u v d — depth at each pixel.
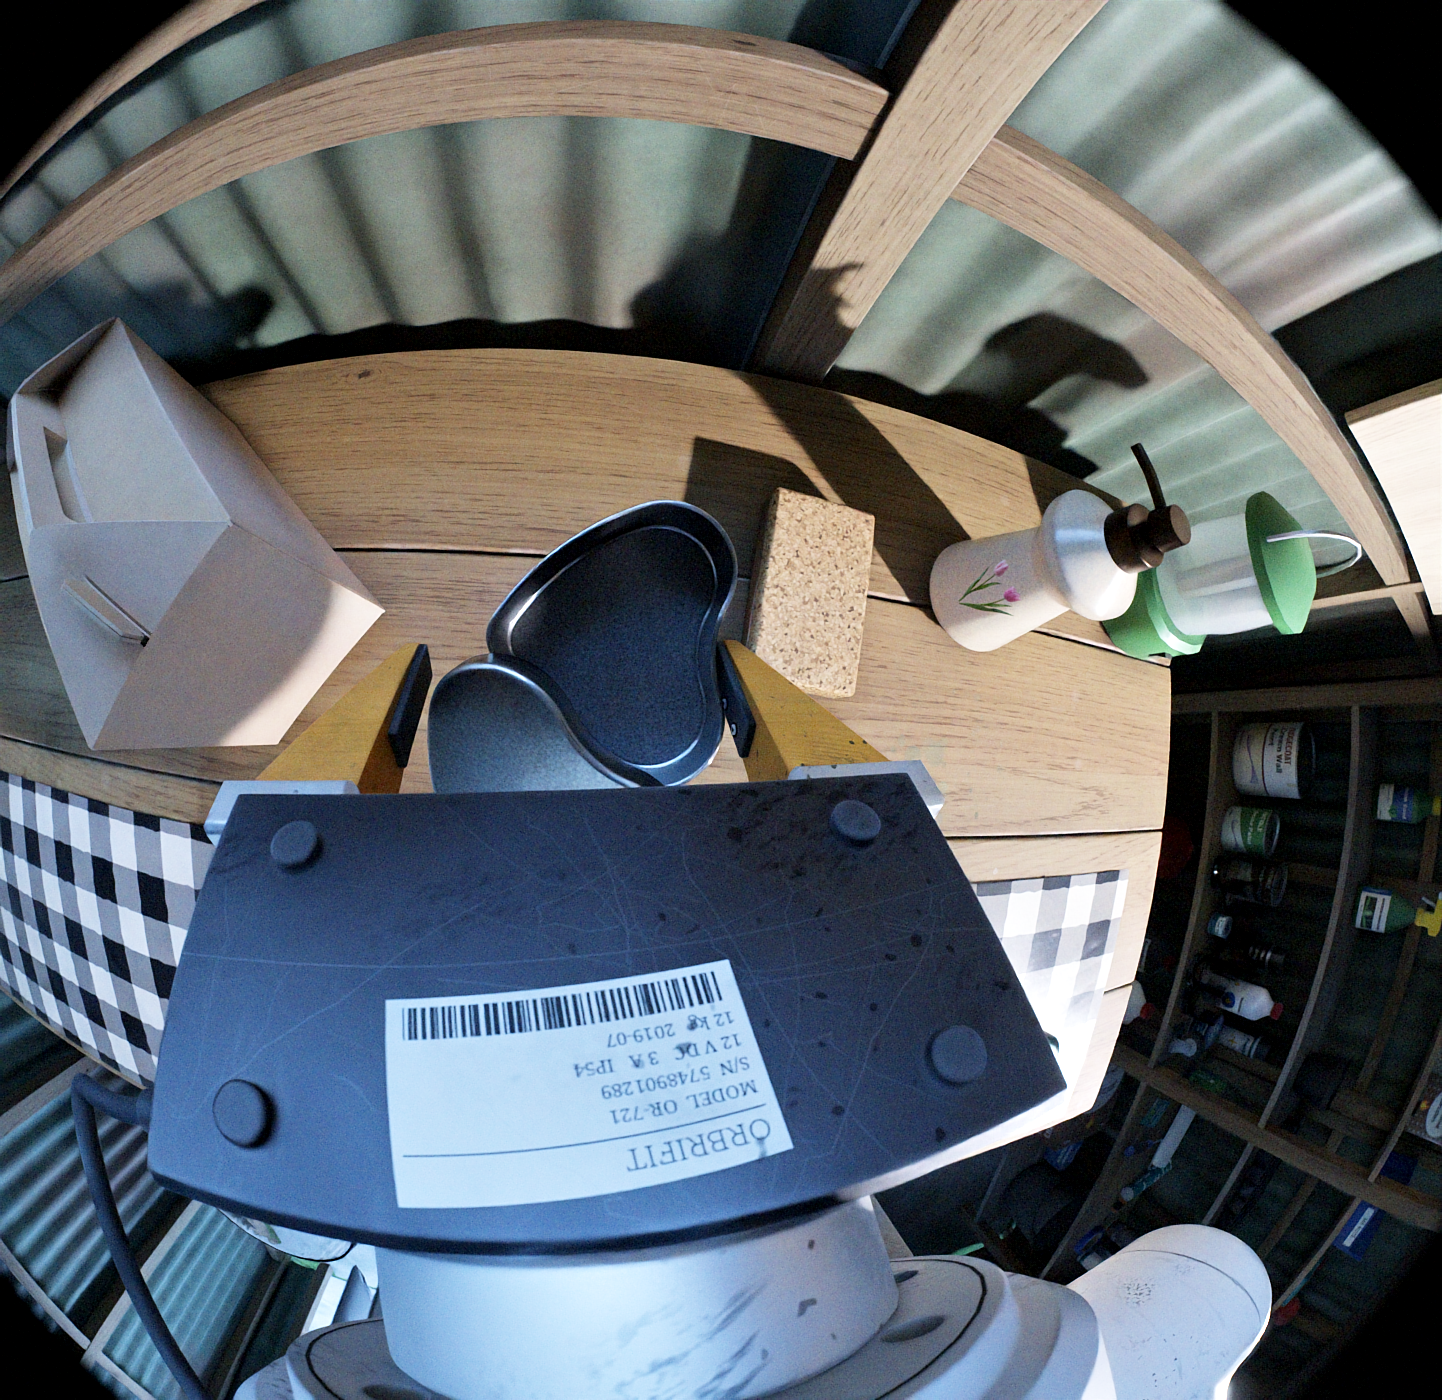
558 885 0.051
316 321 0.275
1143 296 0.166
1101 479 0.455
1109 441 0.379
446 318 0.313
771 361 0.311
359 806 0.053
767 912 0.053
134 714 0.130
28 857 0.198
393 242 0.214
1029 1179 1.198
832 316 0.258
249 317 0.237
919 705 0.328
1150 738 0.372
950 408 0.408
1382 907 0.437
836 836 0.061
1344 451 0.179
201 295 0.198
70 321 0.123
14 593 0.193
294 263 0.201
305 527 0.237
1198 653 1.019
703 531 0.130
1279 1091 0.485
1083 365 0.291
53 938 0.202
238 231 0.157
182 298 0.186
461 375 0.279
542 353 0.288
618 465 0.297
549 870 0.052
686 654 0.144
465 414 0.280
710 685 0.132
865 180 0.153
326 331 0.287
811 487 0.317
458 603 0.281
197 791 0.247
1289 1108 0.517
